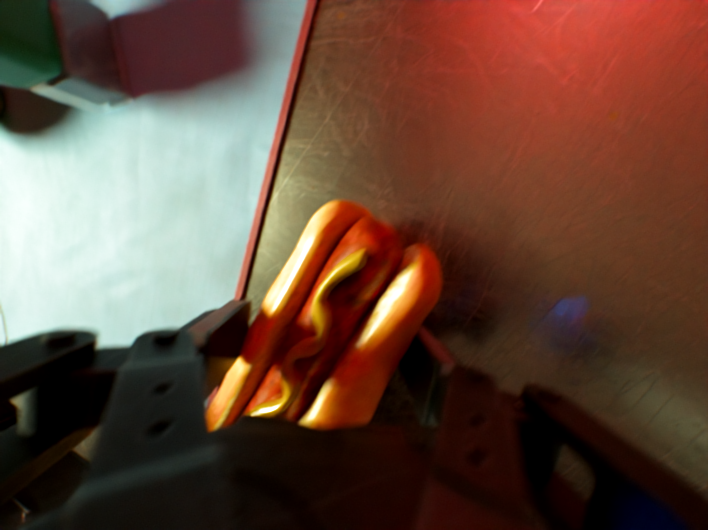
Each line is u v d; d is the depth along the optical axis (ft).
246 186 0.454
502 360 0.387
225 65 0.434
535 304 0.365
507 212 0.359
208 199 0.479
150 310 0.556
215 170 0.466
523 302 0.369
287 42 0.401
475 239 0.374
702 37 0.286
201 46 0.441
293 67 0.404
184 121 0.470
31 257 0.638
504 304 0.376
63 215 0.587
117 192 0.535
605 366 0.353
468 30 0.342
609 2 0.302
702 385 0.328
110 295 0.582
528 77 0.332
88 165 0.546
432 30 0.353
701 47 0.288
